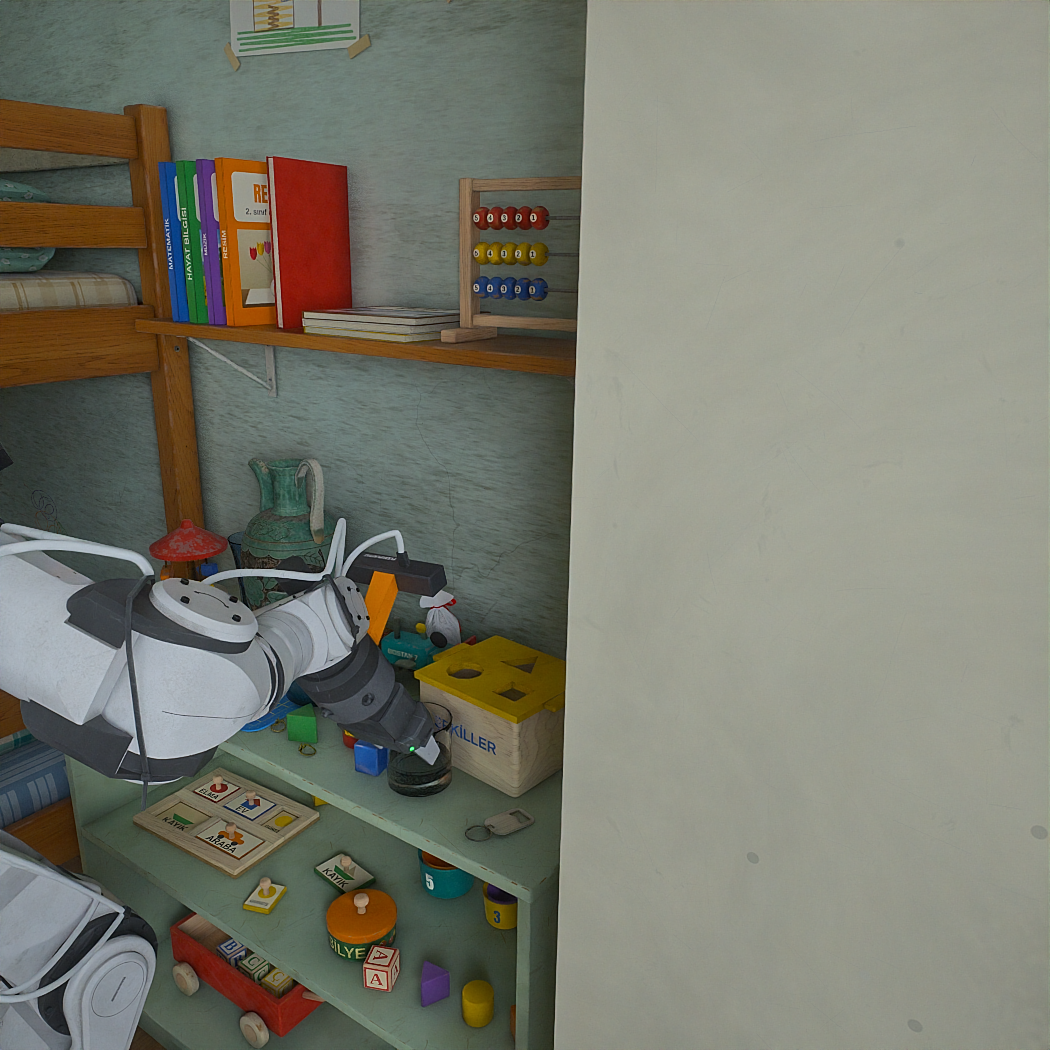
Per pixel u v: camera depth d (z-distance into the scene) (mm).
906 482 469
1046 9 388
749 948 596
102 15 1629
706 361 517
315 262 1341
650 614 580
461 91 1225
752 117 471
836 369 476
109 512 2016
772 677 540
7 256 1481
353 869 1438
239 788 1638
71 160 1717
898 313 452
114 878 1622
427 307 1348
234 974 1526
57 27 1715
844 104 444
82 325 1537
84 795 1541
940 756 492
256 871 1443
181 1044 1516
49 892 1000
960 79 413
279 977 1548
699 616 559
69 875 1100
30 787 1663
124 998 1051
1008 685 463
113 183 1726
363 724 988
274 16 1386
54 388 2030
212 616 610
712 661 561
